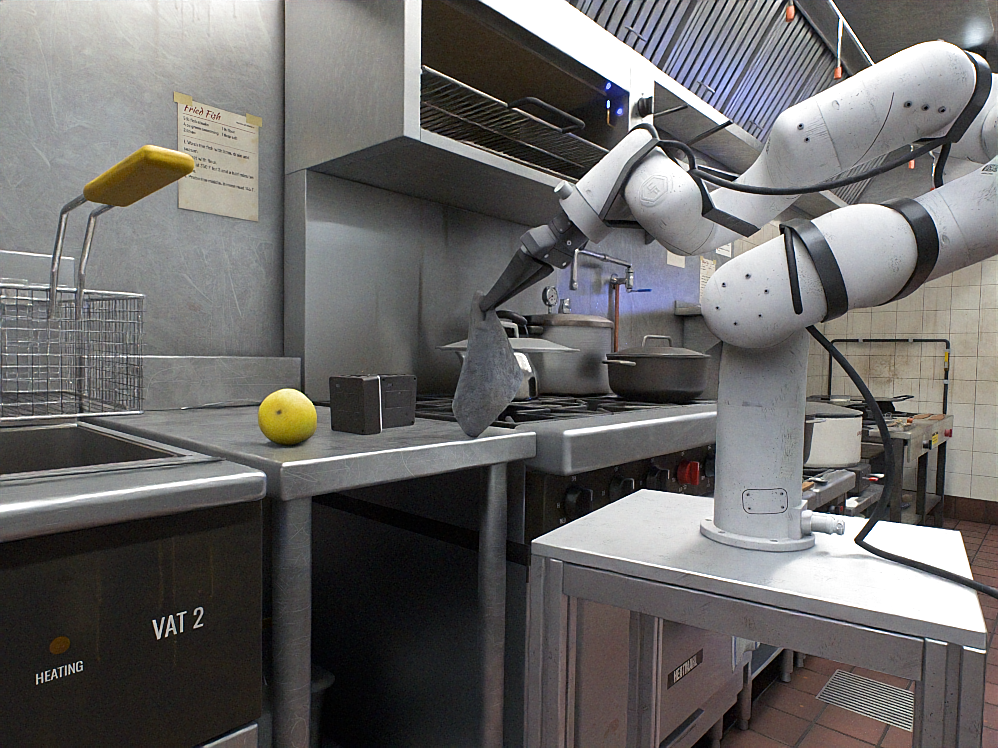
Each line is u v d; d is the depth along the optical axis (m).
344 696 1.326
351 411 0.875
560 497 0.993
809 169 0.654
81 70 1.157
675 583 0.629
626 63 1.713
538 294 2.000
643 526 0.784
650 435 1.116
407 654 1.187
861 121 0.617
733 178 0.787
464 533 1.079
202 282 1.332
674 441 1.185
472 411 0.859
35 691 0.492
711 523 0.765
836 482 2.192
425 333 1.658
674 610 0.632
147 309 1.255
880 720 1.820
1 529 0.460
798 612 0.571
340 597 1.328
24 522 0.470
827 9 2.795
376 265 1.534
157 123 1.255
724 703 1.561
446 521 1.108
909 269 0.586
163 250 1.273
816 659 2.188
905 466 4.362
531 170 1.436
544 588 0.715
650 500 0.928
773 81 2.806
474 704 1.072
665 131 2.756
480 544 0.944
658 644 0.986
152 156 0.467
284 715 0.693
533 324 1.752
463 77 1.635
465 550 1.078
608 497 1.097
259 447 0.740
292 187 1.420
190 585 0.576
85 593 0.514
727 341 0.666
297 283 1.415
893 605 0.544
